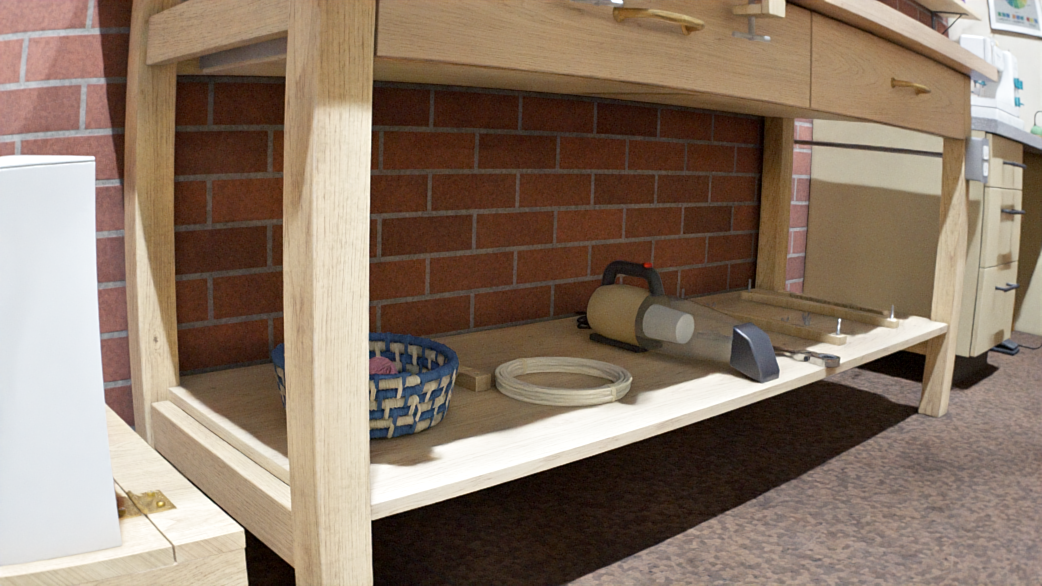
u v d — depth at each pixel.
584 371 1.392
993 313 2.177
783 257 2.271
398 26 0.790
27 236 0.613
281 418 1.122
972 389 2.175
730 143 2.157
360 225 0.801
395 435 1.063
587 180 1.835
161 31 1.065
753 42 1.165
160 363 1.211
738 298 2.127
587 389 1.230
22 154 1.080
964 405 2.027
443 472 0.966
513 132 1.681
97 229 1.183
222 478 1.023
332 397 0.810
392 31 0.786
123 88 1.170
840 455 1.691
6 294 0.607
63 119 1.115
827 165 2.398
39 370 0.636
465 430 1.109
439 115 1.560
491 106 1.635
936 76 1.646
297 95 0.771
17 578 0.614
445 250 1.619
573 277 1.854
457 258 1.641
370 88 0.782
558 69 0.931
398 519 1.368
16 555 0.631
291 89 0.779
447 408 1.155
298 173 0.780
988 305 2.128
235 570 0.765
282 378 1.065
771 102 1.241
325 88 0.752
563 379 1.360
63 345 0.648
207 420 1.116
